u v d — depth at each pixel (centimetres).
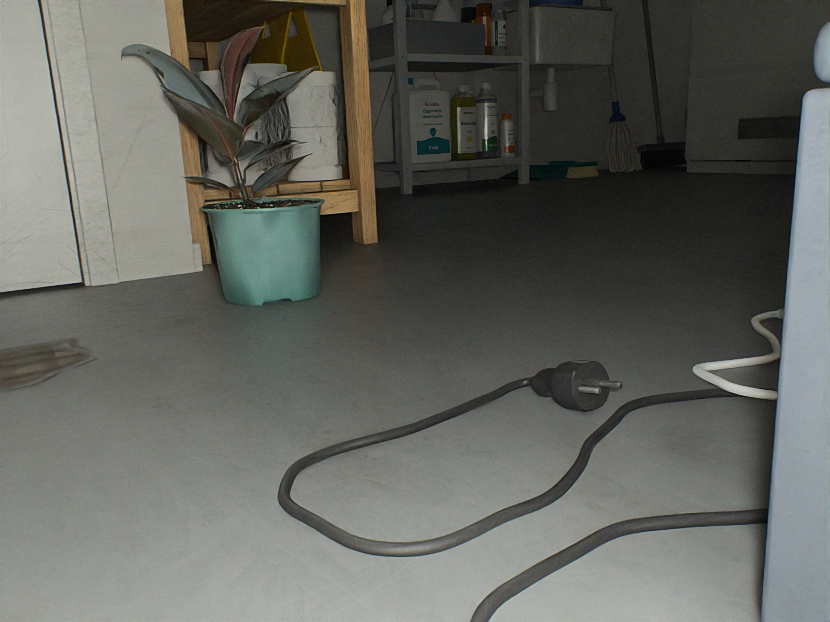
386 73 277.3
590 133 338.0
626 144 311.9
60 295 100.1
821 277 21.6
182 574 34.1
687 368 59.8
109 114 103.8
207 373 63.6
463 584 32.5
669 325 72.8
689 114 292.3
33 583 34.0
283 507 39.2
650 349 65.3
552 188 247.5
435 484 41.8
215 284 103.5
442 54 246.2
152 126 107.0
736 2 268.4
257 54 210.5
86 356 70.4
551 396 54.0
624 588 31.8
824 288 21.6
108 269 106.0
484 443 47.0
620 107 345.2
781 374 23.1
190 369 64.9
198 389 59.6
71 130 100.3
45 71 98.9
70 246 104.3
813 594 23.5
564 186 253.9
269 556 35.3
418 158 250.2
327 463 45.0
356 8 126.9
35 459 47.5
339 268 112.2
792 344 22.6
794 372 22.7
